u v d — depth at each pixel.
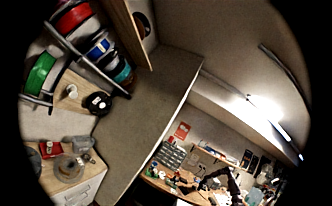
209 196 0.482
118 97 0.641
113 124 0.566
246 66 0.449
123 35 0.357
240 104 0.765
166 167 0.852
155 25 0.582
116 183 0.405
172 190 0.471
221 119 1.083
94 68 0.262
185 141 1.156
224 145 1.040
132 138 0.517
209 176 0.518
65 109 0.271
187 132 1.193
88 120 0.486
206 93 0.865
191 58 0.689
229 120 0.937
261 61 0.309
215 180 0.707
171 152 0.913
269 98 0.439
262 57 0.282
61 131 0.267
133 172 0.435
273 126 0.561
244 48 0.350
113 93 0.606
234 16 0.217
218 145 1.059
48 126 0.172
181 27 0.515
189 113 1.289
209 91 0.868
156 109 0.565
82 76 0.325
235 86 0.715
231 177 0.314
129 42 0.404
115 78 0.405
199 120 1.232
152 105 0.579
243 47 0.350
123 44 0.450
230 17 0.240
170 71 0.660
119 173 0.435
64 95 0.245
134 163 0.458
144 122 0.545
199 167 0.956
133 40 0.372
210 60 0.669
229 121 0.961
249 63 0.407
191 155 1.073
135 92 0.633
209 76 0.766
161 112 0.554
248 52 0.348
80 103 0.366
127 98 0.625
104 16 0.222
